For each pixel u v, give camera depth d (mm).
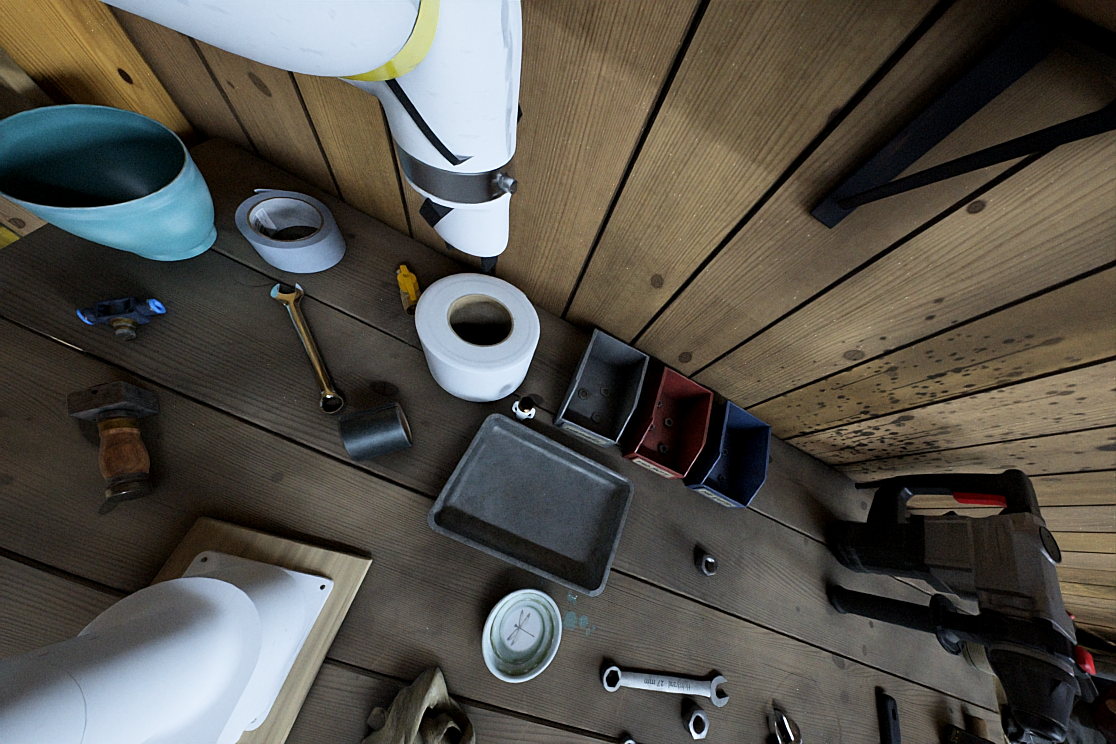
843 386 461
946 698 557
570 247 414
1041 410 375
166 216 306
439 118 145
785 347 437
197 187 325
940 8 172
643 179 312
